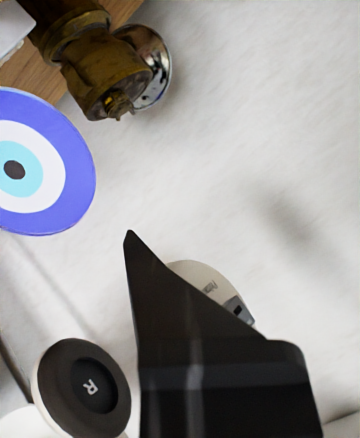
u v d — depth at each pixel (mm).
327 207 421
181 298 102
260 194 448
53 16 303
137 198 513
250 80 423
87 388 363
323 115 401
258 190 447
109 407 366
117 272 554
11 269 642
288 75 406
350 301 433
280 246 452
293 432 74
